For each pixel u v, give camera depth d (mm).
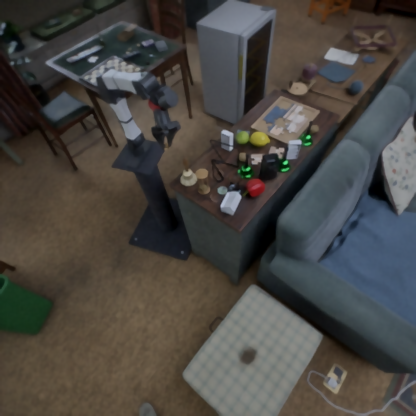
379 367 1427
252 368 1248
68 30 3082
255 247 1625
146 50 2192
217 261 1766
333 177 1242
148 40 2236
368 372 1557
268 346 1294
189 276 1932
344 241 1508
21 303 1603
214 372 1252
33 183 2495
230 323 1359
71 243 2137
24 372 1681
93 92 2070
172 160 2521
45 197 2398
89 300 1890
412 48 3190
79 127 2862
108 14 3326
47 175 2535
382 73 1951
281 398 1184
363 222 1537
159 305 1840
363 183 1423
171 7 3367
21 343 1771
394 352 1119
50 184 2474
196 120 2788
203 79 2492
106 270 1998
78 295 1914
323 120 1460
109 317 1820
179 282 1914
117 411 1543
